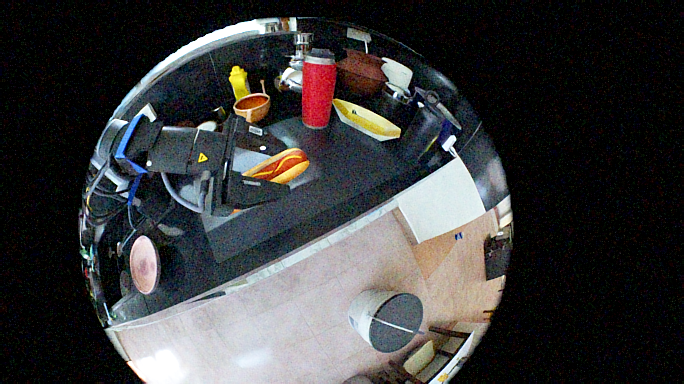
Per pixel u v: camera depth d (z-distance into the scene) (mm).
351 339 940
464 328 574
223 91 404
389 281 1035
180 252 329
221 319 990
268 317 998
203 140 141
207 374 833
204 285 311
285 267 974
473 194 395
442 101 309
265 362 903
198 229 342
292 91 368
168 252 329
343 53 342
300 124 412
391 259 1074
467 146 299
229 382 824
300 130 405
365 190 356
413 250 1083
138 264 287
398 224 1139
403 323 603
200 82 303
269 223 341
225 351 919
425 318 928
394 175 367
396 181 364
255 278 960
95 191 76
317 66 203
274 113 431
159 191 308
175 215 353
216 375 839
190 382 761
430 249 1077
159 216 349
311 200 351
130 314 271
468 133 241
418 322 592
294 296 1033
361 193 355
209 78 308
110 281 395
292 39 186
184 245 333
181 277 314
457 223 582
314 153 382
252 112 356
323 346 935
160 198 316
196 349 906
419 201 850
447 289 971
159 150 113
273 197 204
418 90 274
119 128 55
